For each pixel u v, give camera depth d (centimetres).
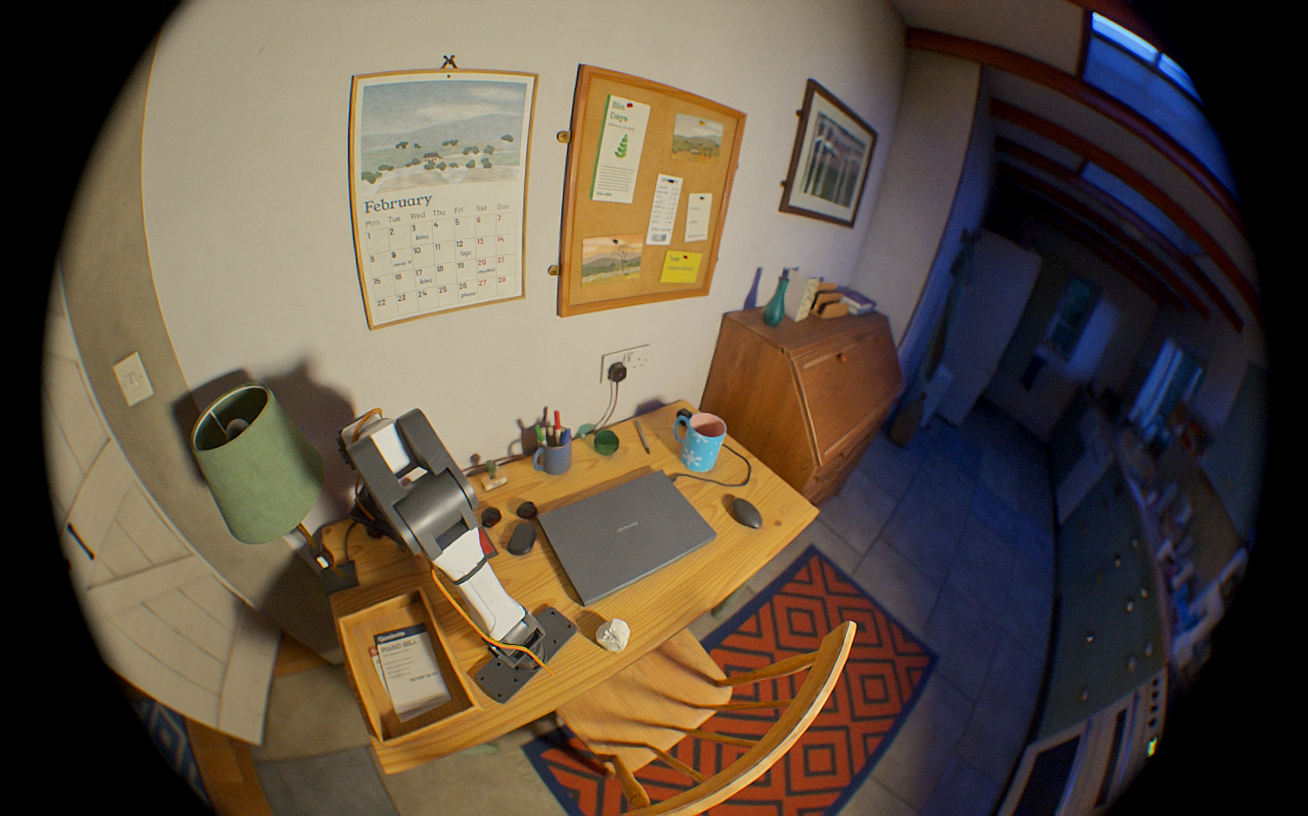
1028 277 188.5
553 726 84.6
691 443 90.1
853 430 108.8
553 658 50.5
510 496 77.4
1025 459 252.9
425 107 36.5
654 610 61.5
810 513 86.2
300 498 33.0
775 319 103.6
